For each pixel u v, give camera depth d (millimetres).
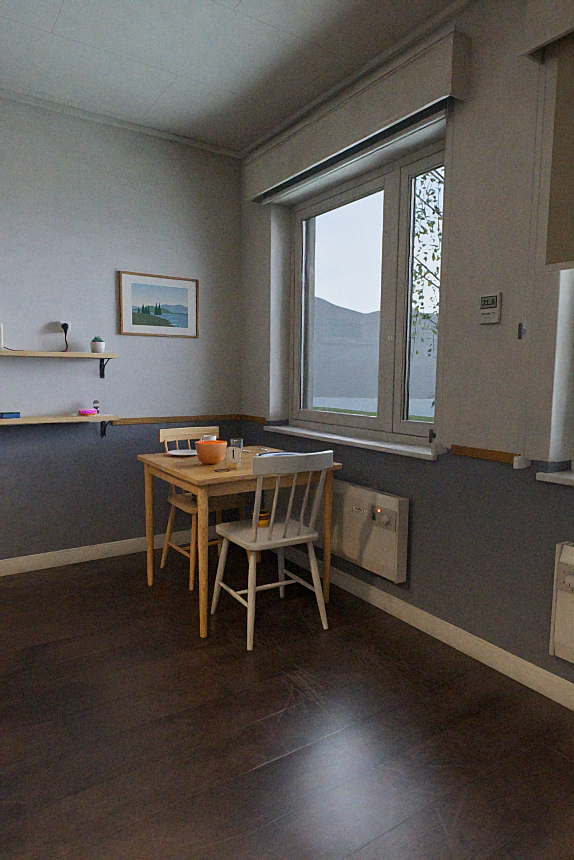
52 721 1847
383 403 2908
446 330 2340
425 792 1551
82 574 3182
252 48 2516
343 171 2908
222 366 3812
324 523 2775
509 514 2126
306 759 1678
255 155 3340
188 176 3547
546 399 1976
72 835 1395
